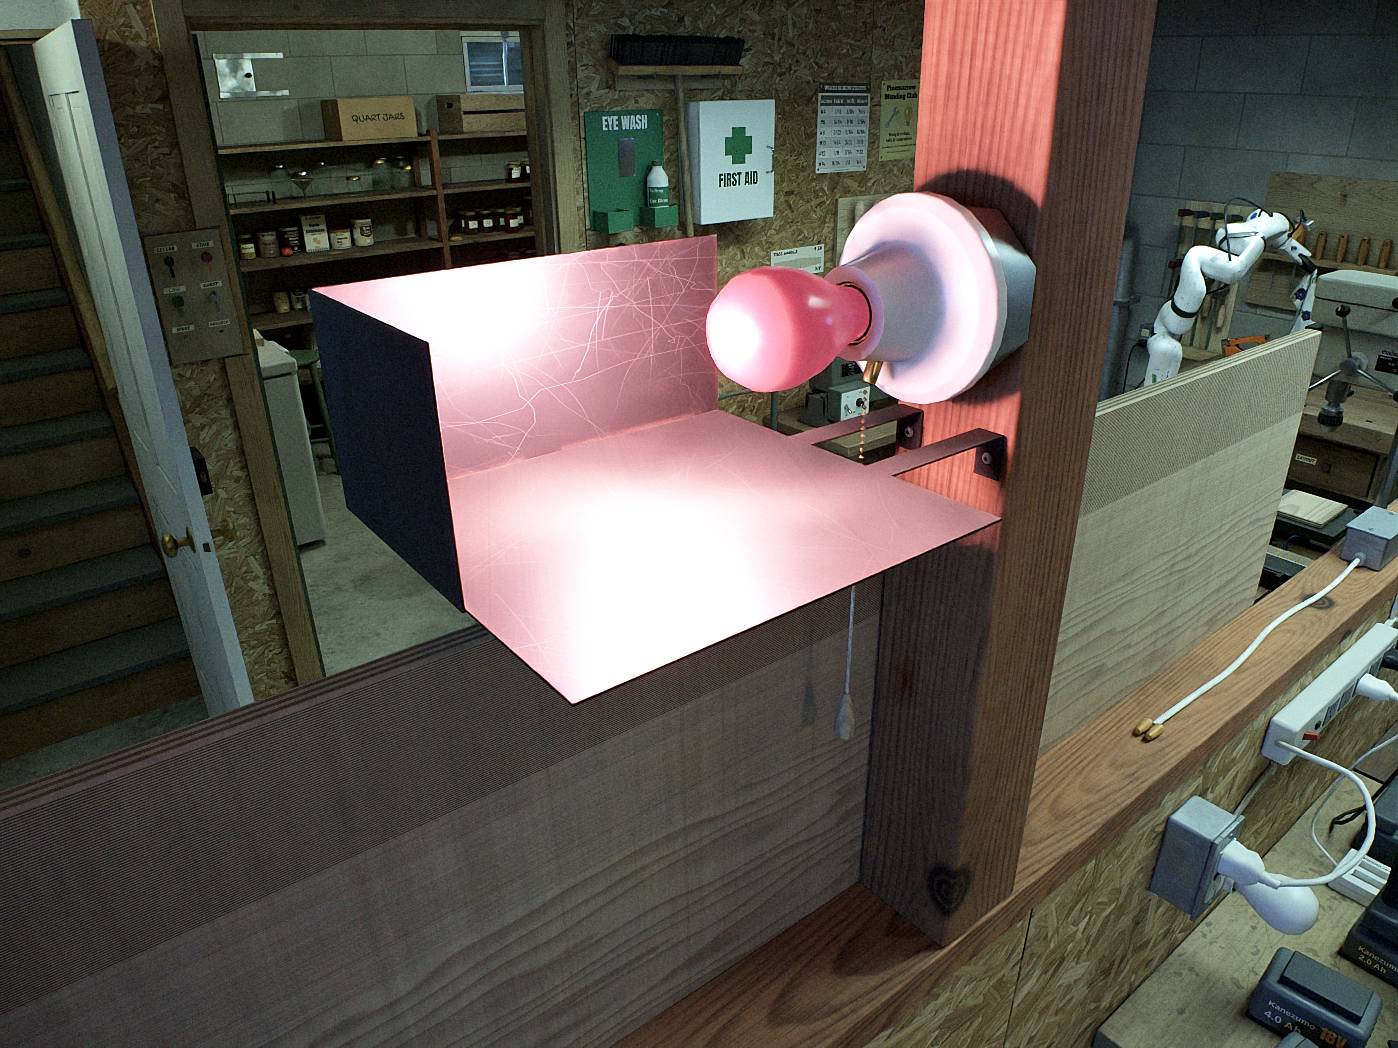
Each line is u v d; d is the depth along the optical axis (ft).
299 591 8.795
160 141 6.970
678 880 2.087
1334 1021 3.243
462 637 1.559
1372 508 4.342
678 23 9.323
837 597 2.103
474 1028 1.842
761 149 9.994
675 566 1.316
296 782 1.425
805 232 11.269
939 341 1.626
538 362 1.646
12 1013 1.259
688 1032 2.165
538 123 8.937
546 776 1.740
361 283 1.414
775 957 2.354
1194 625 3.539
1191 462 3.041
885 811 2.398
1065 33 1.499
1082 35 1.527
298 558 9.172
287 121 16.044
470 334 1.551
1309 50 10.813
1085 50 1.545
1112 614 3.039
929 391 1.696
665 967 2.166
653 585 1.267
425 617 11.986
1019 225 1.652
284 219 16.548
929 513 1.466
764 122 9.902
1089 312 1.810
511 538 1.402
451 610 12.140
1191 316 9.628
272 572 8.575
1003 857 2.404
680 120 9.456
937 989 2.426
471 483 1.596
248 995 1.492
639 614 1.199
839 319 1.486
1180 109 12.182
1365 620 3.990
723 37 9.693
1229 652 3.574
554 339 1.651
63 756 9.480
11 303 11.194
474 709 1.588
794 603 1.220
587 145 9.144
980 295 1.557
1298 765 4.107
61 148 7.389
